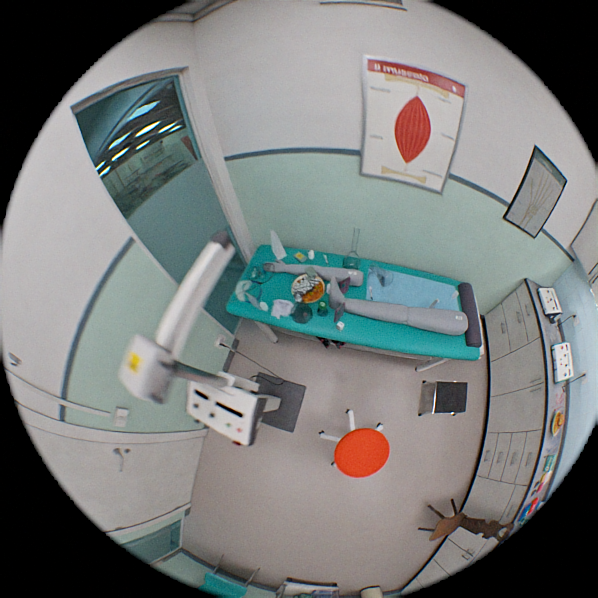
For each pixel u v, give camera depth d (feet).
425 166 2.357
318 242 4.910
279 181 3.563
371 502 2.660
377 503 2.600
